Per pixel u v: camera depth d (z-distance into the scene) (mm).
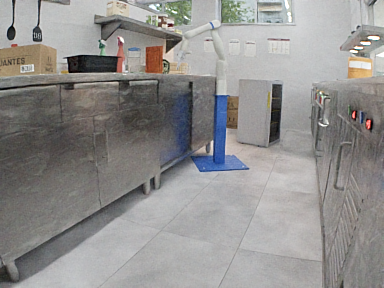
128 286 1018
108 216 1620
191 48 5134
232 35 4751
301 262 1153
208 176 2367
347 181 827
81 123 1213
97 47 1994
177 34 2699
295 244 1311
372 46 2275
